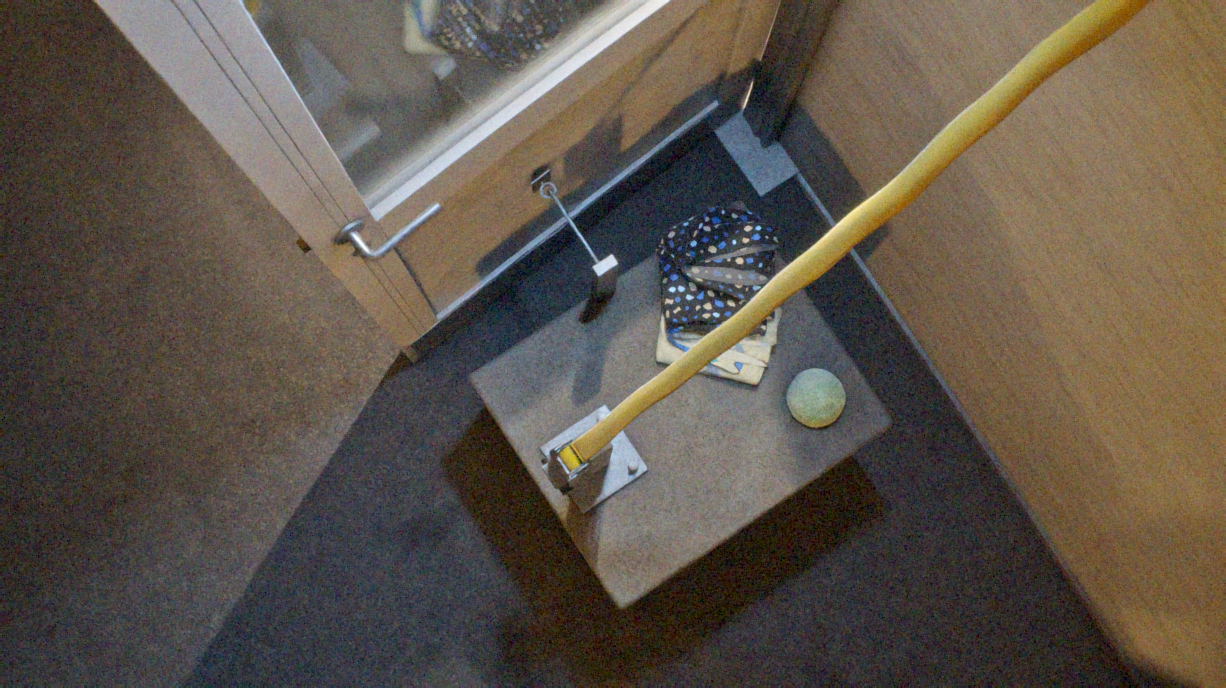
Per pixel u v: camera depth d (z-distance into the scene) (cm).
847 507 276.4
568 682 270.3
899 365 281.2
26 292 282.5
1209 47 132.2
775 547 275.0
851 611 273.0
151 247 284.3
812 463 231.8
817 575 274.1
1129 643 265.7
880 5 201.4
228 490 276.0
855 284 284.0
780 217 286.2
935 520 276.1
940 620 272.7
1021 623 272.7
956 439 278.8
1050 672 271.0
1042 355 222.5
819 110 254.0
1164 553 222.0
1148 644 255.9
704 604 273.0
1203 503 196.8
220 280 283.2
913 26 196.1
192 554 273.8
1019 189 195.1
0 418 278.0
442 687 270.0
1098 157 167.6
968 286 236.6
